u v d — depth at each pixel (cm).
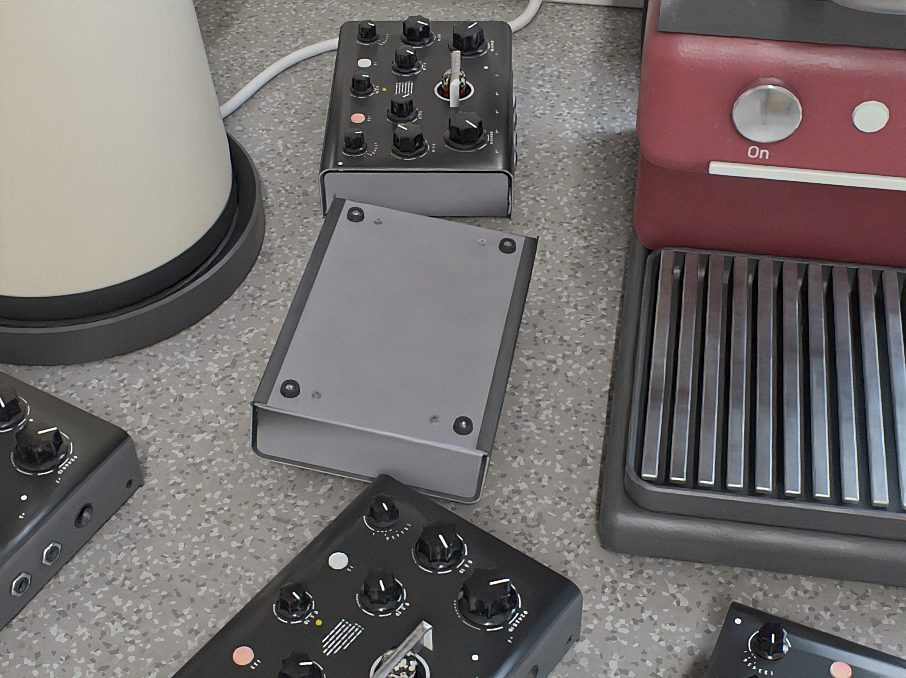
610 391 63.0
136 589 55.6
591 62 82.0
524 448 60.7
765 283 60.9
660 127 42.3
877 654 49.1
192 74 62.9
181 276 65.8
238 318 66.7
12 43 55.8
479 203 70.8
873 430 54.7
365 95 73.9
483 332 60.2
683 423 55.1
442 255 63.3
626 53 82.7
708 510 53.3
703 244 63.3
